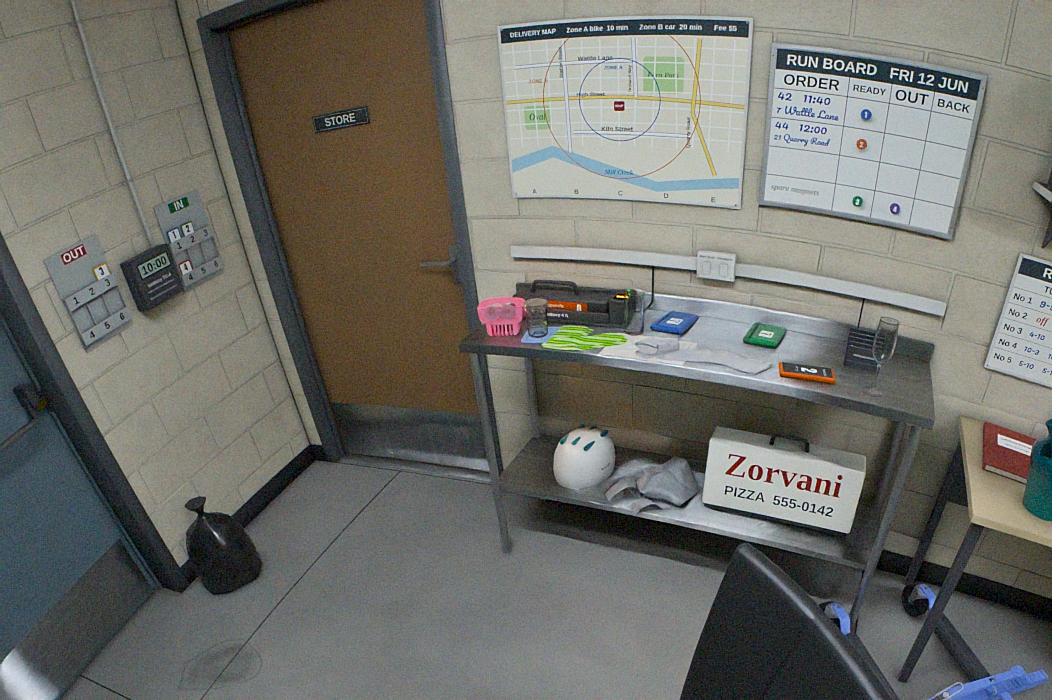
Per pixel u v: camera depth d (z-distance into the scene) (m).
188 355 2.121
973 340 1.637
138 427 2.026
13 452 1.677
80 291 1.563
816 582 2.404
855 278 1.636
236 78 1.582
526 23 1.281
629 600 2.358
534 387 2.304
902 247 1.509
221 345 2.256
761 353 1.717
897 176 1.347
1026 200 1.259
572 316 1.845
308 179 1.910
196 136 1.687
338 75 1.555
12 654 1.888
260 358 2.486
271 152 1.835
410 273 2.162
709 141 1.448
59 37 1.042
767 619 1.133
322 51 1.487
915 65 1.096
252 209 1.982
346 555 2.576
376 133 1.718
